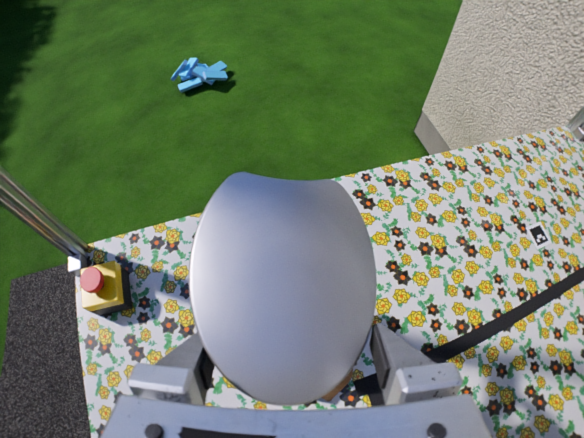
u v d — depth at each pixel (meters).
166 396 0.100
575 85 0.749
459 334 0.470
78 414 1.001
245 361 0.124
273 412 0.092
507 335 0.465
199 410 0.090
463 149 0.662
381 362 0.127
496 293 0.502
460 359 0.450
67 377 1.069
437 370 0.106
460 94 1.293
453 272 0.523
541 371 0.430
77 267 0.484
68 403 1.018
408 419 0.087
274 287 0.136
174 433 0.081
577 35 0.702
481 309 0.489
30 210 0.368
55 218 0.436
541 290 0.502
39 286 1.256
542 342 0.454
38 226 0.405
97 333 0.457
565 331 0.461
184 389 0.100
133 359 0.442
